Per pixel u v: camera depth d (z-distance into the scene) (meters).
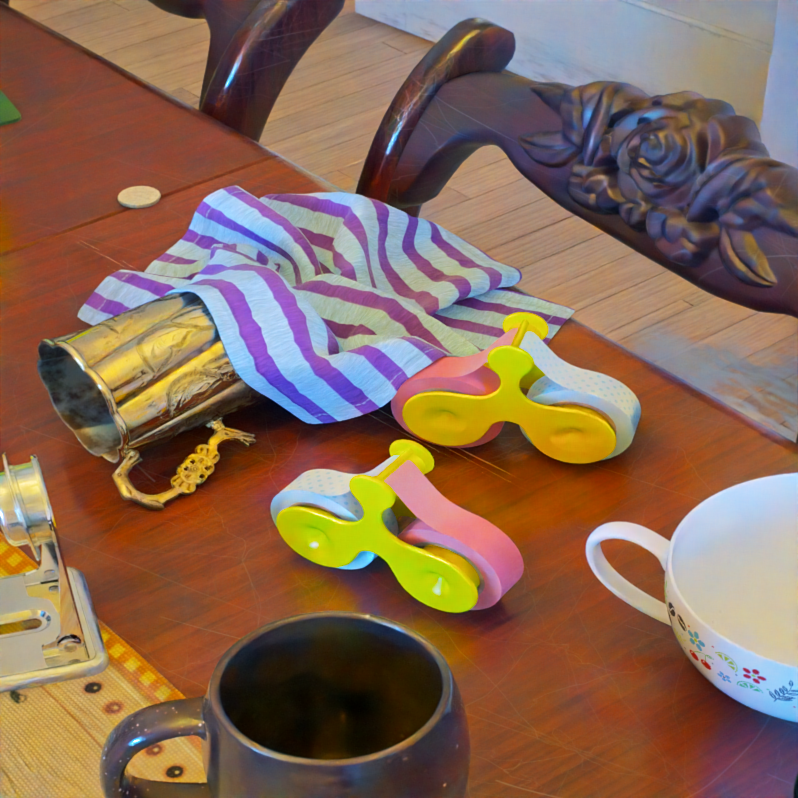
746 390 2.013
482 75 1.017
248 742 0.570
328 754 0.675
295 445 0.841
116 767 0.607
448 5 2.626
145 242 0.983
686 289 2.174
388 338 0.863
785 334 2.098
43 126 1.091
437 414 0.823
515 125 0.995
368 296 0.889
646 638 0.738
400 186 1.057
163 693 0.714
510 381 0.791
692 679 0.719
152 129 1.085
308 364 0.807
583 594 0.759
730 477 0.819
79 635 0.718
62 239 0.987
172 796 0.637
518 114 0.993
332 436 0.846
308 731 0.669
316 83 2.612
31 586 0.755
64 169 1.048
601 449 0.809
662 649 0.733
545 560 0.776
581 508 0.803
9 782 0.679
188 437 0.847
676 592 0.662
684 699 0.710
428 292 0.916
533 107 0.986
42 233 0.993
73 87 1.131
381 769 0.568
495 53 1.040
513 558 0.730
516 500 0.808
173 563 0.778
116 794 0.620
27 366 0.894
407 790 0.579
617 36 2.426
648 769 0.682
